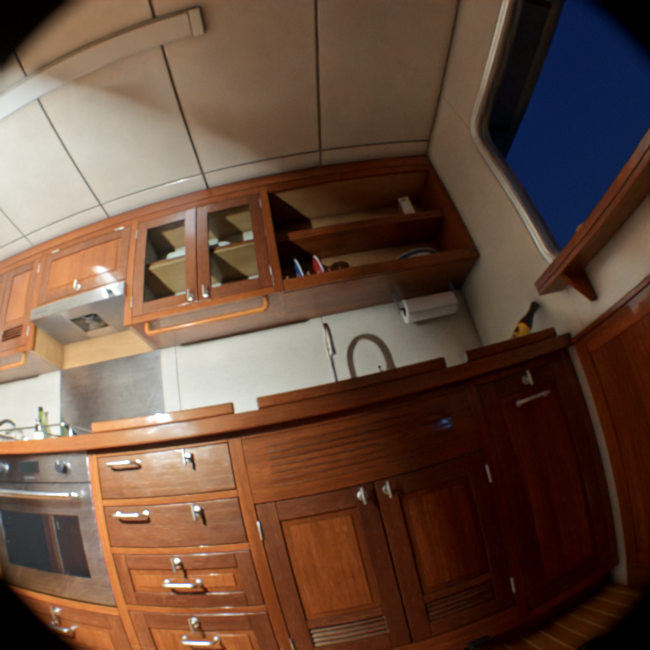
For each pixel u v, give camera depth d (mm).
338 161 1689
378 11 981
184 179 1553
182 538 792
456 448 899
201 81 1118
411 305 1552
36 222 1416
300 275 1520
